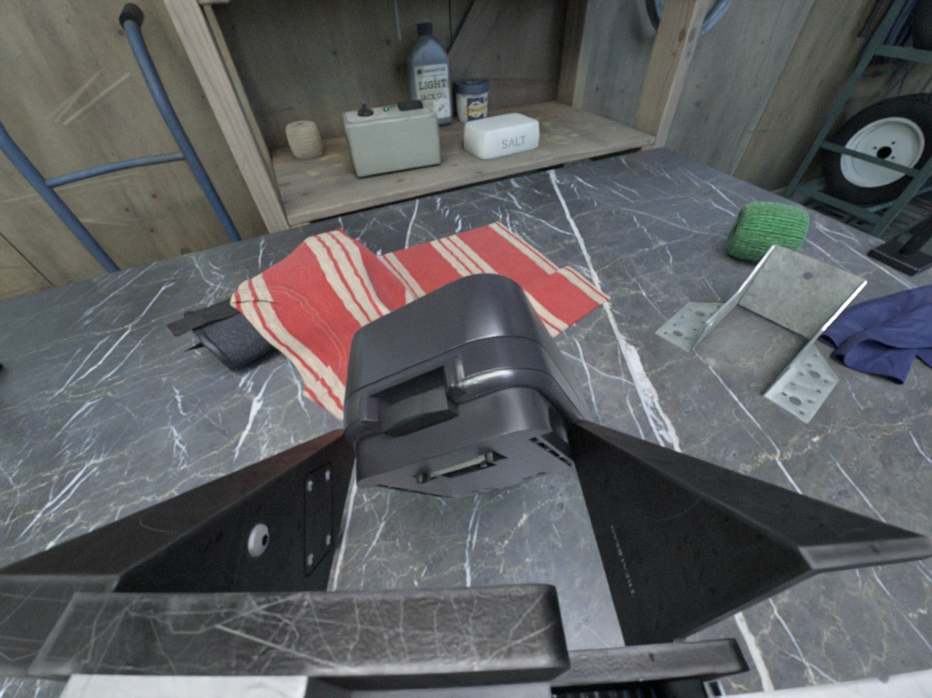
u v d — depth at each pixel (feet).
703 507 0.201
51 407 1.158
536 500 0.914
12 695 0.660
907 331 1.187
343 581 0.801
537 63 3.571
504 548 0.840
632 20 3.674
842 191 6.403
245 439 1.059
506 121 2.720
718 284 1.493
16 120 2.313
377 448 0.362
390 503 0.920
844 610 0.725
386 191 2.352
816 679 0.653
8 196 2.537
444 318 0.367
